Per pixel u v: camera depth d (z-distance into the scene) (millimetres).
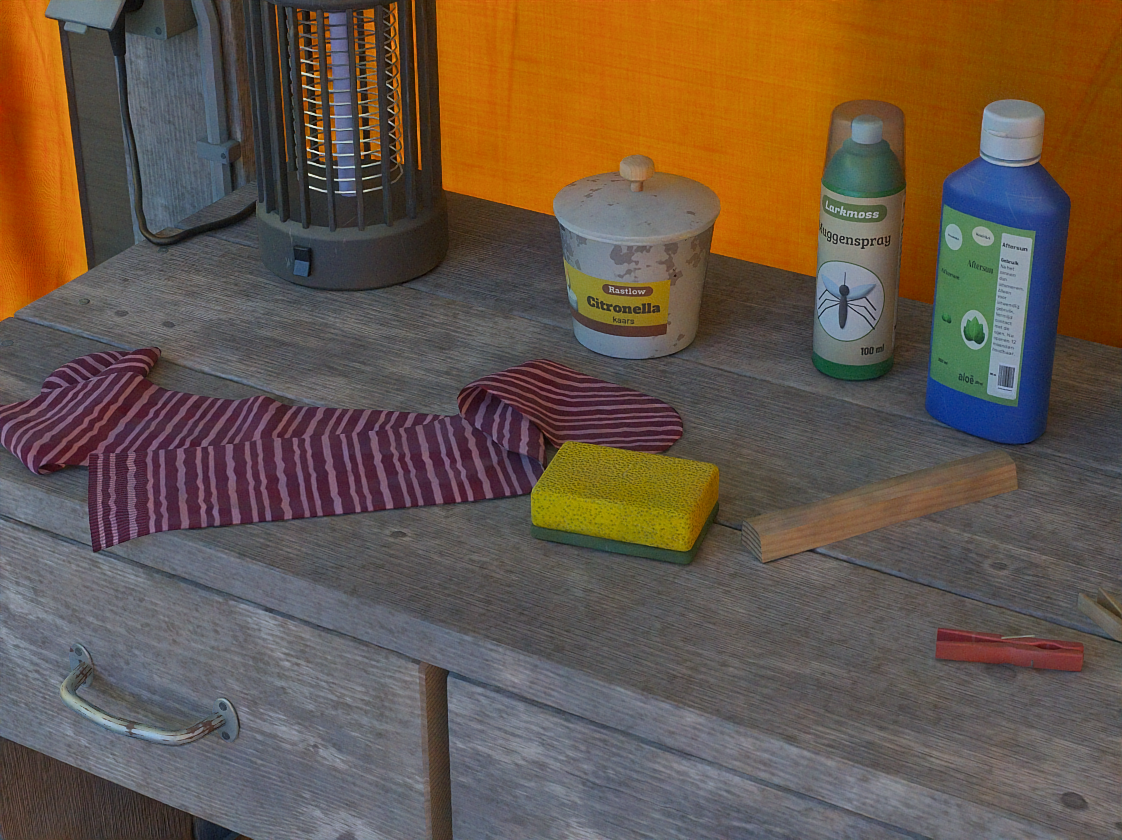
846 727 1082
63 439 1310
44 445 1299
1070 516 1250
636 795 1157
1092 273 1533
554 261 1550
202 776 1340
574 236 1385
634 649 1140
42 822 1577
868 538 1230
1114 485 1279
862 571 1202
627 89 1666
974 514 1252
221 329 1460
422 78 1470
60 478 1295
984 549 1220
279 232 1501
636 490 1216
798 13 1565
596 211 1384
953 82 1526
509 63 1709
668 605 1175
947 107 1537
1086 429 1338
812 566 1207
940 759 1060
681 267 1385
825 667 1126
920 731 1079
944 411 1334
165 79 1687
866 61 1554
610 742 1150
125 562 1293
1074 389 1382
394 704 1224
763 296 1499
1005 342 1285
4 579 1358
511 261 1550
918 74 1537
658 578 1198
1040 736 1075
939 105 1539
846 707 1096
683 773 1133
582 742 1161
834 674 1120
